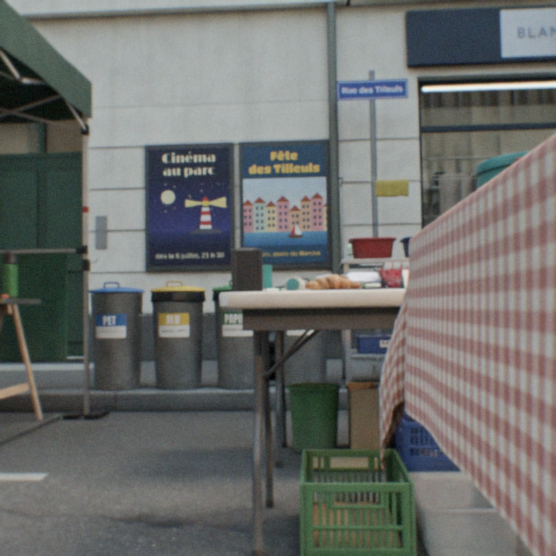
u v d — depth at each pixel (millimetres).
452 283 401
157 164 7009
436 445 2934
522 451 262
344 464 2741
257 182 6939
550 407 227
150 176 7008
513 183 276
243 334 4422
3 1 3078
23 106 4287
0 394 3678
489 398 314
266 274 2232
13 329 4221
